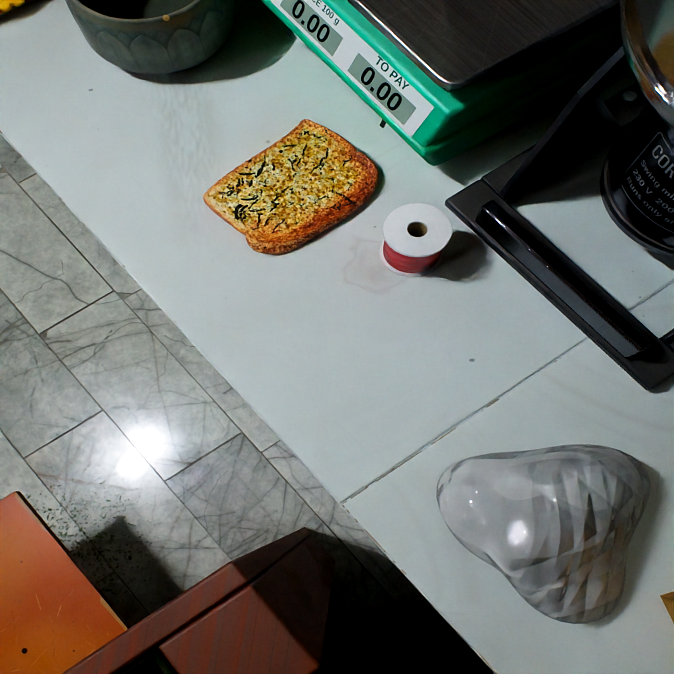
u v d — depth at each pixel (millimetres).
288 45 641
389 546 518
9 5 637
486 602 507
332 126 617
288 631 469
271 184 589
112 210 596
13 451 1487
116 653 471
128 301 1578
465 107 527
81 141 615
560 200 595
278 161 594
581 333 562
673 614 491
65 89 630
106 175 606
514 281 575
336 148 599
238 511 1448
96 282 1591
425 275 577
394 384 552
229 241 588
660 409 545
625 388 550
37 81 633
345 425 544
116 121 621
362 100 624
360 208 595
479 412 546
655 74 345
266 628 469
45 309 1574
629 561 514
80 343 1552
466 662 1365
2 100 628
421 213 539
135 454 1483
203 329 566
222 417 1503
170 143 614
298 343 562
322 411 547
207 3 565
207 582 483
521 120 617
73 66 637
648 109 472
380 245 582
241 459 1478
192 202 598
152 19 553
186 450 1484
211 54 615
